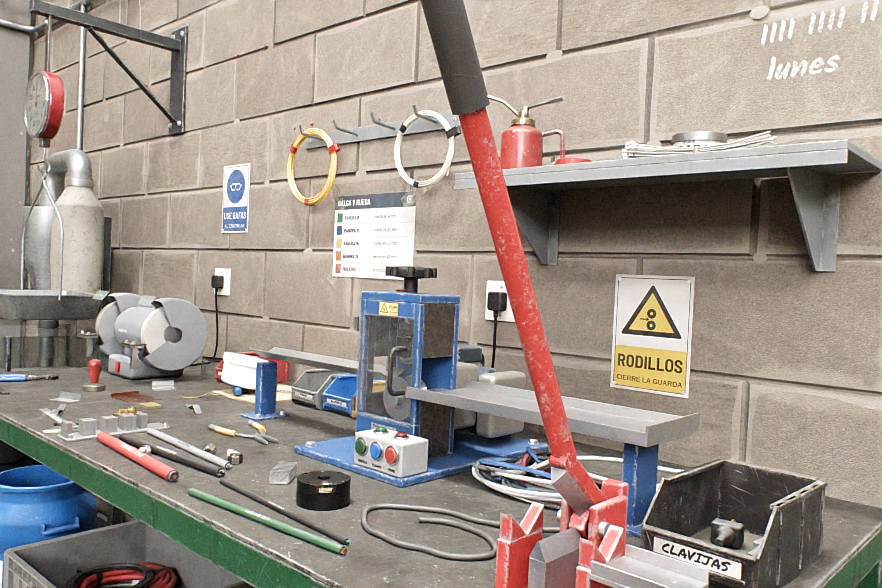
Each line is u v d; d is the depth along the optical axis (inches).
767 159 38.16
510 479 40.59
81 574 76.75
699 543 28.83
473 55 20.47
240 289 87.23
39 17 135.28
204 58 94.04
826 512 39.74
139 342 74.50
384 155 70.12
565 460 25.50
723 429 47.47
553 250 56.52
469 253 62.91
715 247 47.96
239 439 50.63
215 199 91.47
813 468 43.77
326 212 76.19
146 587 75.46
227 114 89.91
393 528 34.19
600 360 54.02
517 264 22.83
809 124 44.19
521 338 24.03
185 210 96.66
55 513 83.64
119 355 76.85
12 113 133.88
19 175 135.23
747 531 34.94
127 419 51.04
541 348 23.99
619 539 25.29
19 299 79.41
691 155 40.98
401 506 36.88
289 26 81.08
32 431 50.62
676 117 50.01
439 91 65.28
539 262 57.56
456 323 47.00
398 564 29.95
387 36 70.04
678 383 49.49
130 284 107.58
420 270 46.29
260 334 84.21
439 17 19.92
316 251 77.60
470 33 20.39
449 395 41.38
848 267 42.64
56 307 82.45
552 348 56.68
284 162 81.35
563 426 25.17
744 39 47.02
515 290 23.17
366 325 47.99
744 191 46.72
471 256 62.63
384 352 49.63
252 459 45.46
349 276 73.30
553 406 24.79
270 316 82.97
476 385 47.19
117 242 110.92
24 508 82.55
